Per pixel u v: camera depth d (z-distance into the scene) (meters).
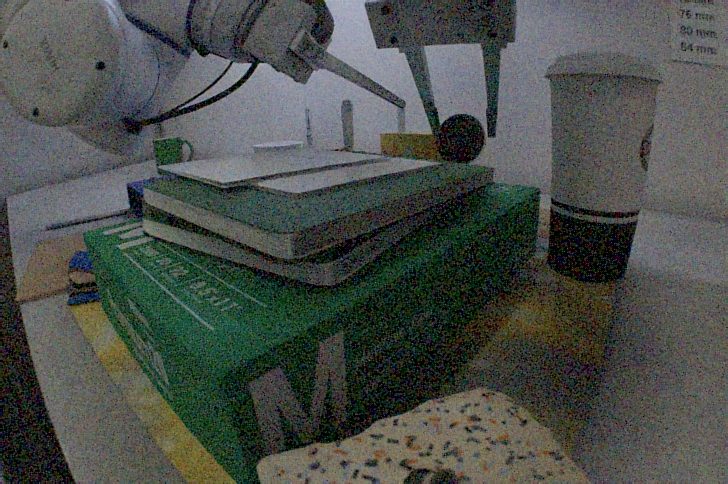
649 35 0.405
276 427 0.116
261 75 0.938
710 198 0.402
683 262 0.288
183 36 0.351
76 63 0.198
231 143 1.097
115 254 0.189
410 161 0.287
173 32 0.343
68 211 0.592
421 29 0.264
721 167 0.382
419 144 0.407
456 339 0.211
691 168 0.413
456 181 0.228
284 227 0.137
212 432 0.123
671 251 0.315
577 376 0.167
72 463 0.120
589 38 0.462
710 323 0.192
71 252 0.369
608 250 0.250
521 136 0.572
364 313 0.142
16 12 0.178
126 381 0.174
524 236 0.288
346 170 0.244
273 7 0.310
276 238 0.135
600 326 0.207
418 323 0.176
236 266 0.169
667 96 0.413
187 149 1.296
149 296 0.141
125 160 1.261
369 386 0.154
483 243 0.221
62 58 0.194
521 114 0.563
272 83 0.917
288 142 0.866
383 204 0.172
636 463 0.113
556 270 0.285
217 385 0.099
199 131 1.209
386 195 0.187
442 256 0.182
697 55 0.366
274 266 0.159
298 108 0.879
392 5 0.255
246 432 0.106
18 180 0.863
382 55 0.698
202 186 0.210
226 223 0.156
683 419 0.126
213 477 0.123
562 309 0.230
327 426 0.137
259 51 0.319
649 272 0.277
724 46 0.335
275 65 0.321
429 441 0.095
